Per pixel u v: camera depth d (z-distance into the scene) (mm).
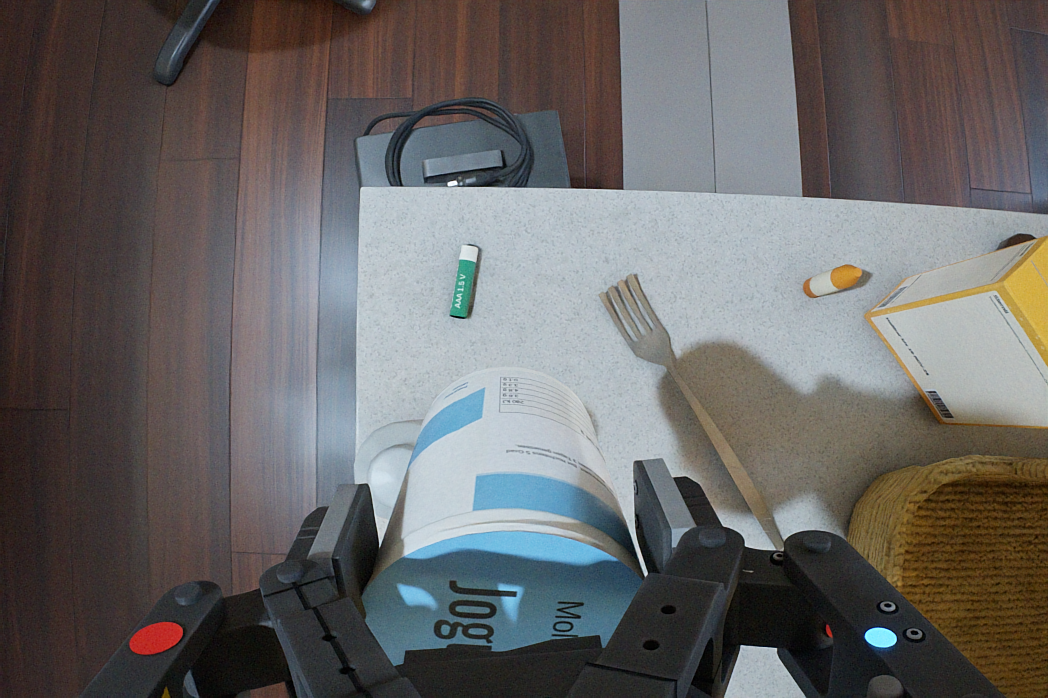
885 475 456
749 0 1450
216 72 1375
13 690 1280
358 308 463
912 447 480
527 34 1416
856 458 477
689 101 1428
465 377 222
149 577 1314
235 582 1324
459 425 196
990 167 1463
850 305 482
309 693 103
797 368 477
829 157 1439
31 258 1332
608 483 192
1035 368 353
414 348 463
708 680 119
